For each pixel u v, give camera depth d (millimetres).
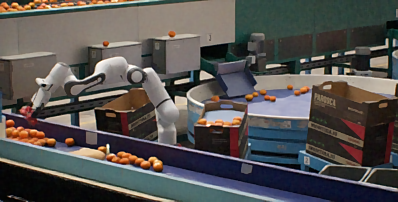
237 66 8914
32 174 4379
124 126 7323
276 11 9643
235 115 7080
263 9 9494
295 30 9899
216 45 9270
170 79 8664
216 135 6737
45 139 6202
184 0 8680
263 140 7413
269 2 9549
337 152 6783
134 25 8275
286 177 5145
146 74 6136
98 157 5598
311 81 9287
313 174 5036
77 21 7817
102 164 4820
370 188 4813
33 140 6144
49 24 7615
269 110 8220
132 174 4689
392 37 11123
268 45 9617
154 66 8442
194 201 4445
